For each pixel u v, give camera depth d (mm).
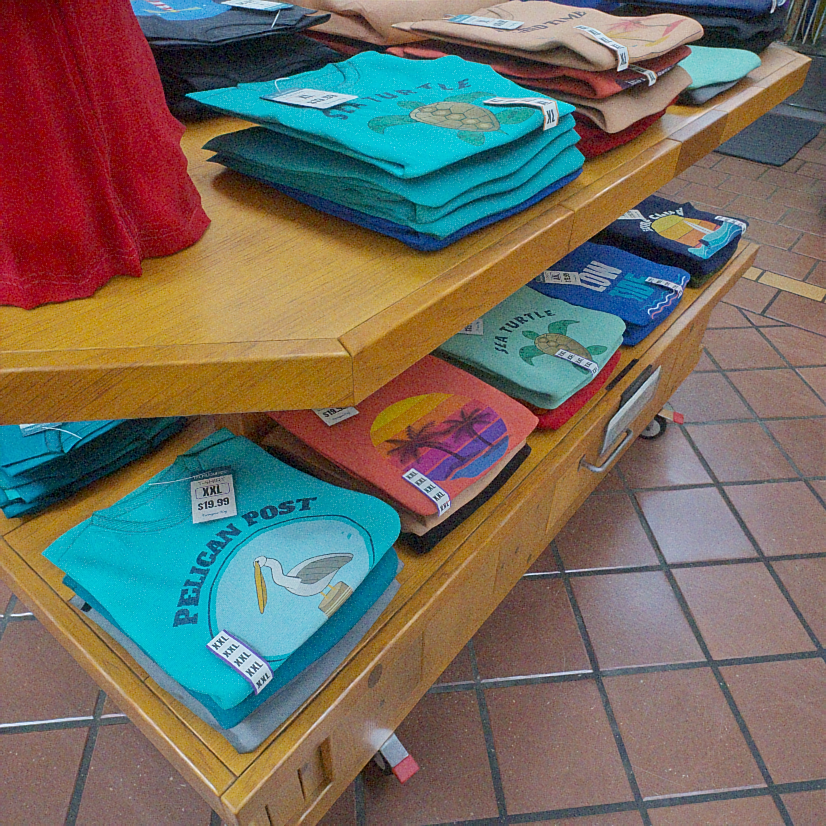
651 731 1059
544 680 1123
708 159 3072
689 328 1223
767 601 1249
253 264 519
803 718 1080
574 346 1005
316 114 567
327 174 541
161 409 441
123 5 453
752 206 2666
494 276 538
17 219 433
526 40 678
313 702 654
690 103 865
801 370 1817
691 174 2923
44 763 1005
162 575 658
